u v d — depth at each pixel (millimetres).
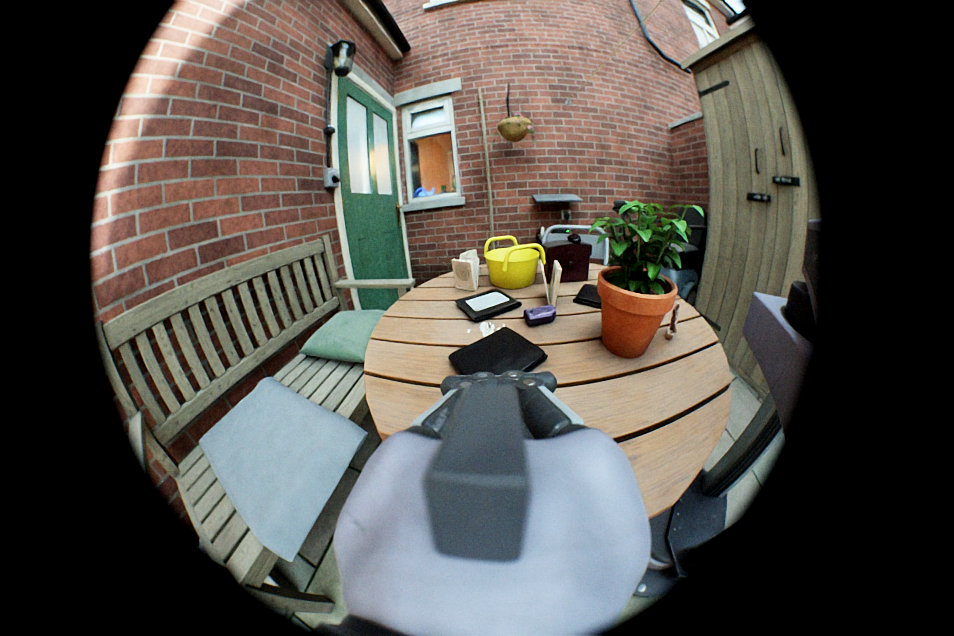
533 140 1693
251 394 401
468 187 1928
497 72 1566
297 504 169
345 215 1213
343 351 629
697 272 1160
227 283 418
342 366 639
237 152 444
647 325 167
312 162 892
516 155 1764
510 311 378
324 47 755
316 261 899
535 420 66
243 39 259
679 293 1131
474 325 347
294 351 746
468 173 1893
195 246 311
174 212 215
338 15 750
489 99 1663
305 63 665
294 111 698
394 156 1904
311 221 921
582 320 305
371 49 1255
